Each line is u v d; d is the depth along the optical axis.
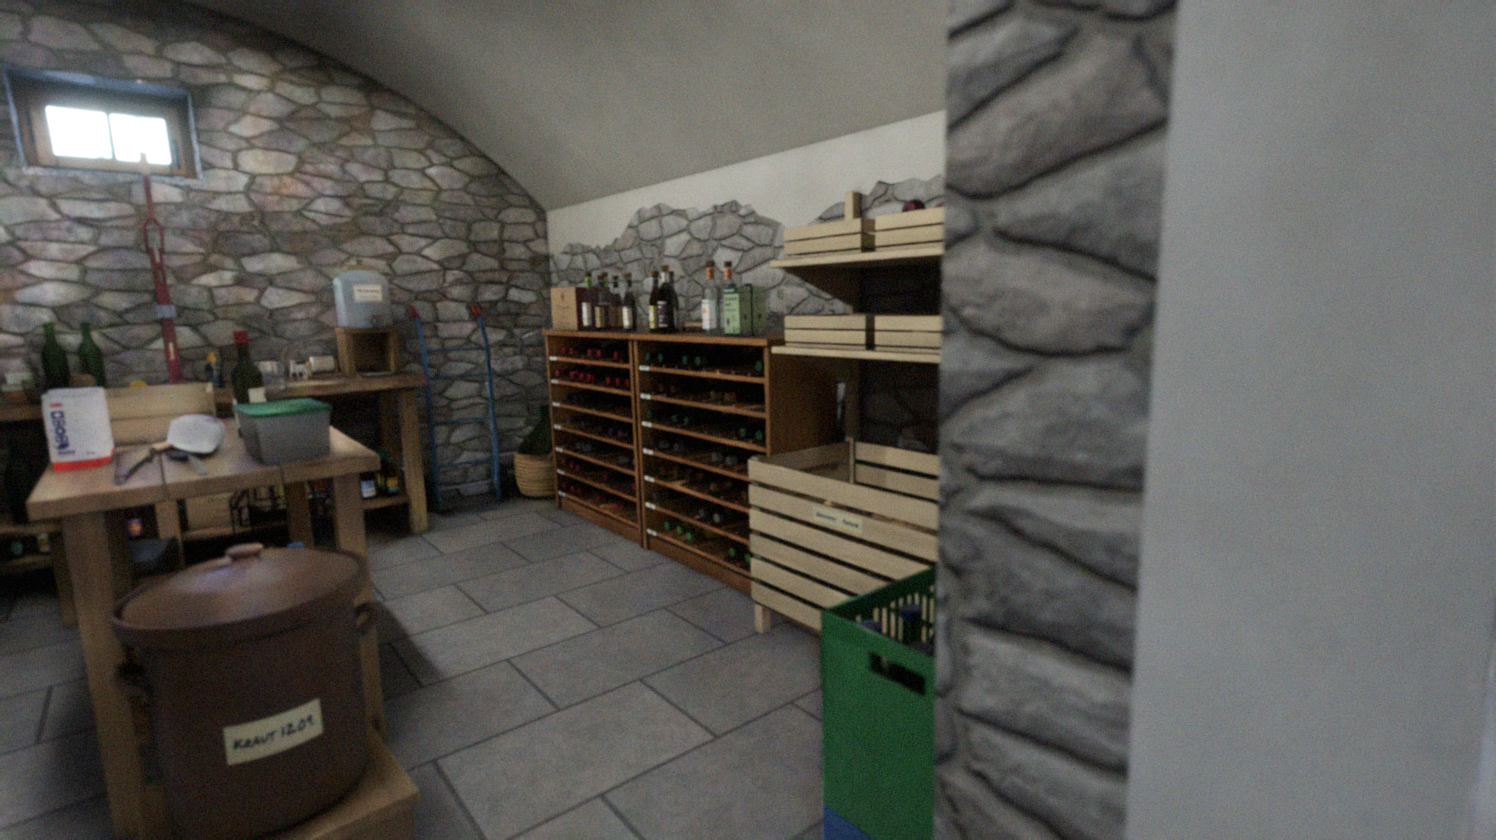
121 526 2.283
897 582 1.239
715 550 3.033
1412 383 0.467
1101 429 0.620
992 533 0.715
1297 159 0.498
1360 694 0.507
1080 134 0.605
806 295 2.874
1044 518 0.670
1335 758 0.522
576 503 3.984
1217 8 0.523
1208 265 0.545
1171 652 0.599
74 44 3.215
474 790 1.760
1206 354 0.553
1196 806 0.599
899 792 1.050
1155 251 0.572
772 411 2.606
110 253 3.352
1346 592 0.505
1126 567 0.618
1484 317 0.439
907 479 2.547
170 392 2.351
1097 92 0.591
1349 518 0.499
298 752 1.387
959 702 0.771
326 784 1.439
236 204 3.614
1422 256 0.456
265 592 1.347
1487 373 0.441
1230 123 0.524
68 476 1.671
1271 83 0.504
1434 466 0.464
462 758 1.885
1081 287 0.619
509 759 1.875
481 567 3.248
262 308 3.723
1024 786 0.722
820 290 2.812
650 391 3.325
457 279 4.294
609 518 3.701
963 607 0.752
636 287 3.856
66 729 2.084
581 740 1.946
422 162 4.111
